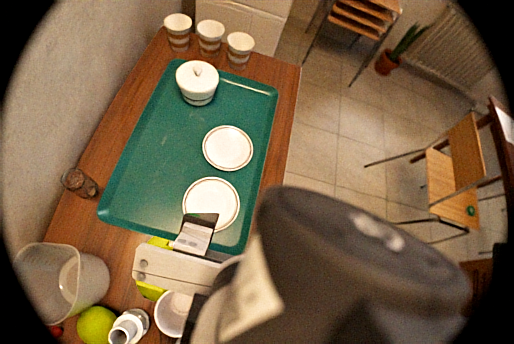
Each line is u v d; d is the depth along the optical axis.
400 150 1.731
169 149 0.502
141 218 0.438
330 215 0.058
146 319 0.361
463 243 1.543
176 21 0.578
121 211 0.434
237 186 0.503
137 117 0.518
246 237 0.452
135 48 0.585
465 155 0.854
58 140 0.403
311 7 1.866
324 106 1.725
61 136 0.408
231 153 0.521
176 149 0.505
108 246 0.409
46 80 0.330
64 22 0.320
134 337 0.315
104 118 0.500
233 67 0.624
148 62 0.582
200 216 0.194
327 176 1.501
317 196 0.077
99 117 0.521
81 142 0.478
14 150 0.299
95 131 0.521
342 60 1.985
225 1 0.708
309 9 1.887
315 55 1.929
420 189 1.633
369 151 1.656
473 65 1.789
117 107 0.517
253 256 0.053
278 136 0.579
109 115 0.506
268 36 0.799
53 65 0.334
